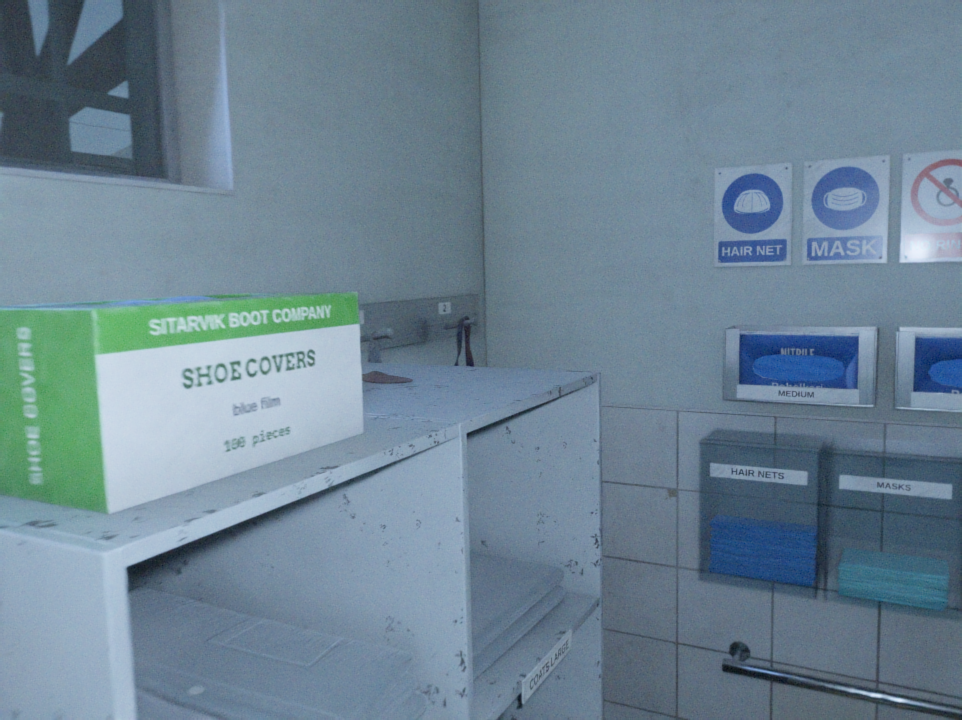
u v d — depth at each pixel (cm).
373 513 78.1
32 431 49.6
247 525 86.2
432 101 170.1
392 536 77.3
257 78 124.8
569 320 184.1
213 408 53.8
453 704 76.1
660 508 178.6
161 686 69.5
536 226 185.4
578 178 179.5
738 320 166.7
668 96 168.4
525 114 183.7
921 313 151.1
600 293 180.0
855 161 152.9
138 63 118.7
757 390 156.4
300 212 134.5
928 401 142.9
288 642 77.5
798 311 161.1
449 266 178.4
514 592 98.8
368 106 150.3
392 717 71.9
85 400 46.9
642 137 171.8
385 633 79.0
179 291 112.8
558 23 177.8
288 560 83.9
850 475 145.6
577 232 180.9
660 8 167.2
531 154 184.1
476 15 185.9
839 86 153.3
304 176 135.1
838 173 154.5
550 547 110.3
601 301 180.1
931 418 152.2
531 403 86.2
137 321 48.3
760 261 162.8
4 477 51.5
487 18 185.5
